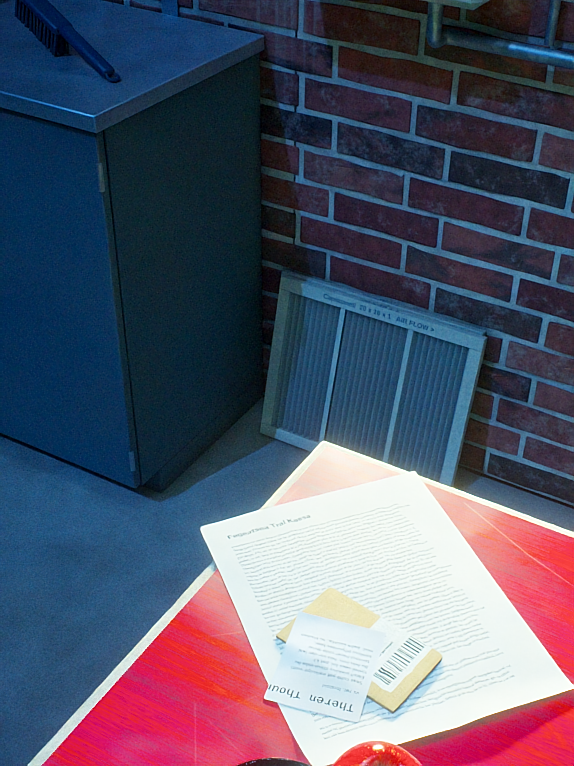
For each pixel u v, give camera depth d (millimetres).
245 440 2454
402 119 2003
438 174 2029
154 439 2186
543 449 2271
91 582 2069
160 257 1986
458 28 1853
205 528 914
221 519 2232
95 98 1731
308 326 2336
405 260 2180
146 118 1808
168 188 1936
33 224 1893
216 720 752
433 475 2314
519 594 865
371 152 2075
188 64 1887
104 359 2004
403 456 2324
